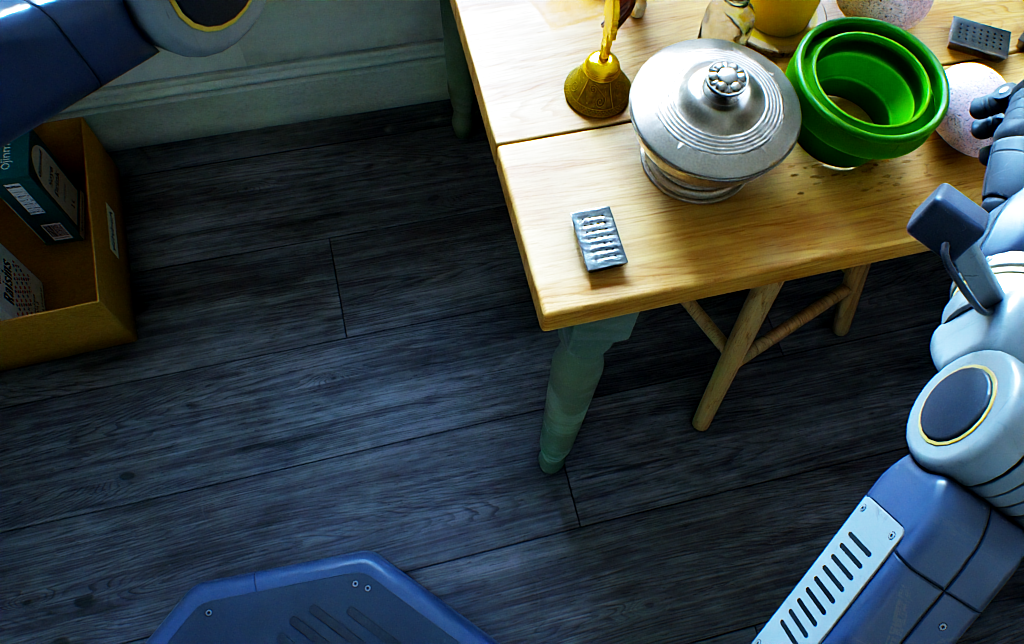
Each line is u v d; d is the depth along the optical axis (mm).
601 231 633
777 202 667
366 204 1500
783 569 1272
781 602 1252
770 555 1280
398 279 1441
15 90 353
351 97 1537
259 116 1524
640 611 1235
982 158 563
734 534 1290
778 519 1303
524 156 672
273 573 998
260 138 1546
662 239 647
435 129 1577
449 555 1253
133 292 1403
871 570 389
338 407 1339
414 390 1358
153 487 1271
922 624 386
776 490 1322
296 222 1476
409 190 1518
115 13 380
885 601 383
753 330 1143
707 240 649
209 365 1357
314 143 1548
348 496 1281
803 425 1370
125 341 1357
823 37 676
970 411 381
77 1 365
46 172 1326
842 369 1416
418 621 980
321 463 1300
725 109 599
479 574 1244
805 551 1285
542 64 712
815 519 1307
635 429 1351
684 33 736
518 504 1290
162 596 1208
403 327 1403
